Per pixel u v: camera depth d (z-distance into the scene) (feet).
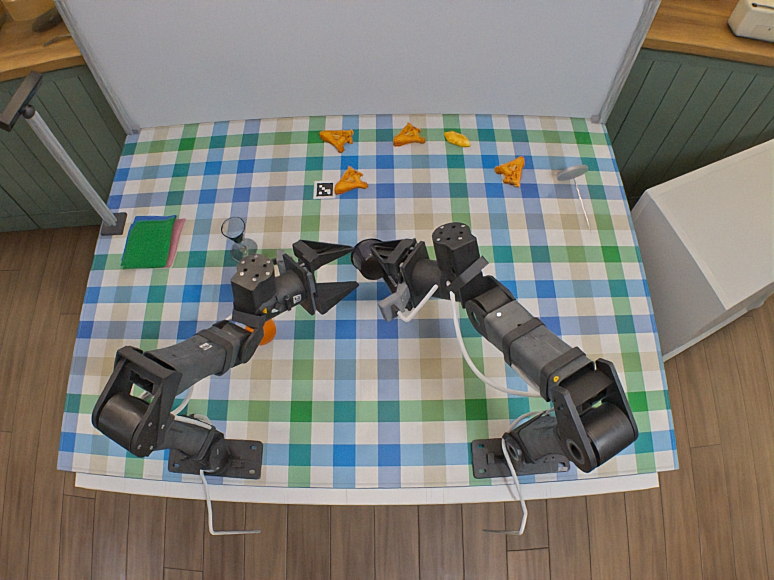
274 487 3.186
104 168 5.744
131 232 3.915
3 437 5.643
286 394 3.420
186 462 3.208
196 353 2.413
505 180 4.031
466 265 2.604
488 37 3.594
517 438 2.794
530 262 3.775
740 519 5.082
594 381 2.020
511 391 2.349
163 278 3.785
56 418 5.757
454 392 3.404
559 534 5.172
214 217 3.988
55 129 5.040
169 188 4.118
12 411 5.784
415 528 5.257
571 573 4.993
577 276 3.723
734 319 6.009
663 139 5.336
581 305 3.631
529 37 3.572
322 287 3.267
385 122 4.333
